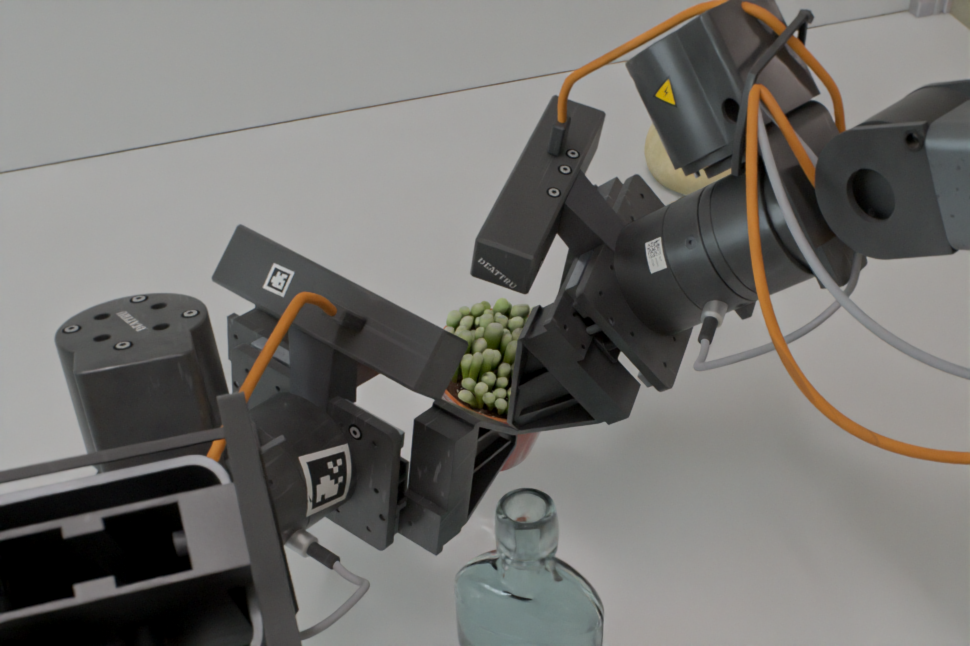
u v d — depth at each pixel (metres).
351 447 0.586
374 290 0.986
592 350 0.637
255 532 0.250
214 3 1.057
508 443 0.663
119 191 1.077
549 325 0.612
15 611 0.252
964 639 0.757
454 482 0.593
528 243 0.590
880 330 0.471
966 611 0.772
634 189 0.664
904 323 0.961
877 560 0.799
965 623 0.766
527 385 0.674
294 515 0.565
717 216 0.591
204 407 0.488
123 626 0.307
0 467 0.852
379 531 0.605
